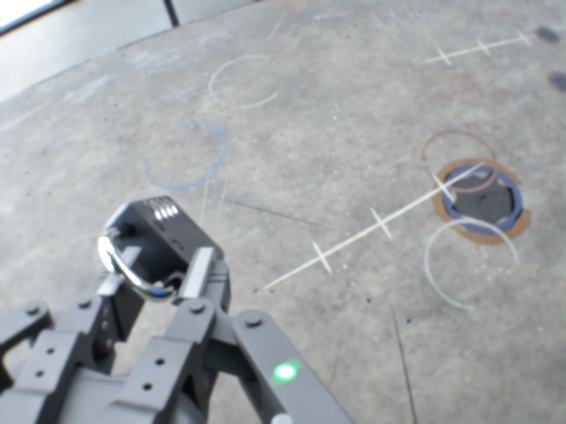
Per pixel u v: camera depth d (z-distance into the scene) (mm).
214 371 132
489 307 315
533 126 403
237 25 555
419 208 371
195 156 437
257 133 442
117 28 2365
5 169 475
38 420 79
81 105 513
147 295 148
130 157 449
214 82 495
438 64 466
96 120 492
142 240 178
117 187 430
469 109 425
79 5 2666
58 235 408
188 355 106
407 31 505
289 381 103
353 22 527
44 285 378
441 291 329
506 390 279
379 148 411
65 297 369
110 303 140
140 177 432
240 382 131
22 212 432
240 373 128
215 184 414
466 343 304
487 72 452
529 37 480
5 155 487
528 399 272
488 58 464
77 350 108
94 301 133
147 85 512
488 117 416
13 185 457
